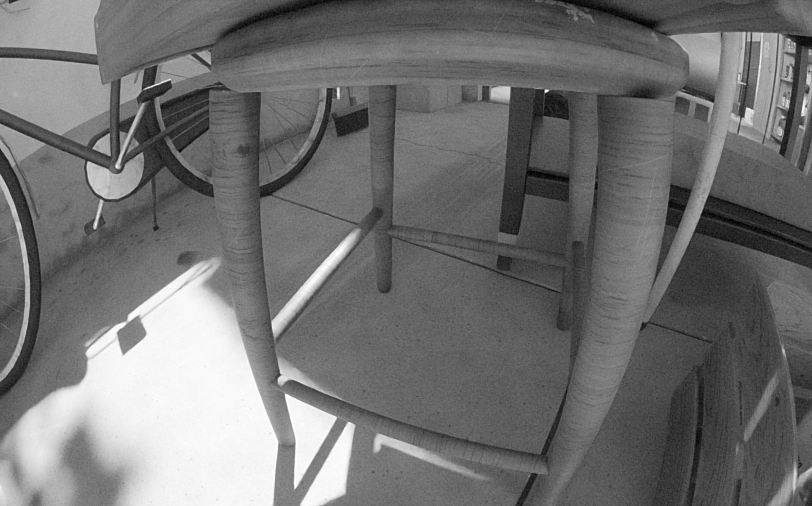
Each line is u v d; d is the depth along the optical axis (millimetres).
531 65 83
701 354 422
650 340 473
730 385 221
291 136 1512
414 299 600
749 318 229
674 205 447
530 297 589
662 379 404
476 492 314
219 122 163
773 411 127
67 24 432
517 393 430
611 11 87
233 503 282
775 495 69
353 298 605
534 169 533
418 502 308
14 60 297
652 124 94
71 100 574
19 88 362
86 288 607
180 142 733
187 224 864
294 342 518
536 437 369
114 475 254
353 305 590
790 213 358
